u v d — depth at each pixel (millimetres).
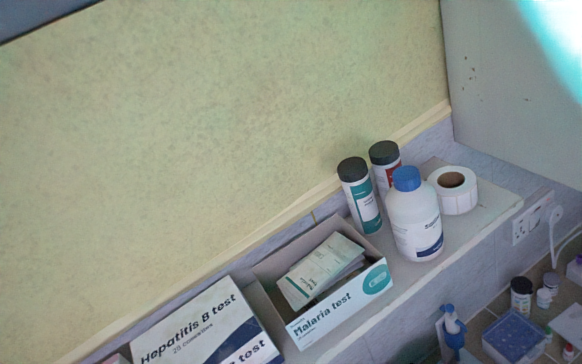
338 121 580
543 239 1080
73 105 404
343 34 525
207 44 445
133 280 518
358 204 563
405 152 664
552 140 531
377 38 555
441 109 674
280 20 475
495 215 554
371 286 500
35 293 463
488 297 1057
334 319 493
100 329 523
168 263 533
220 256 568
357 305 503
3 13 356
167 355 463
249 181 546
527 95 526
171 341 477
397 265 543
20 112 384
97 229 468
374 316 497
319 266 520
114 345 534
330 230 585
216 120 487
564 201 1048
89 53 392
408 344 943
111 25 392
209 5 428
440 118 665
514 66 519
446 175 599
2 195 407
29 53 369
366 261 565
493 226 553
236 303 490
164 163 476
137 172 465
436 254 528
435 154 704
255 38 469
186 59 440
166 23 415
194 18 427
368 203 564
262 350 457
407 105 637
